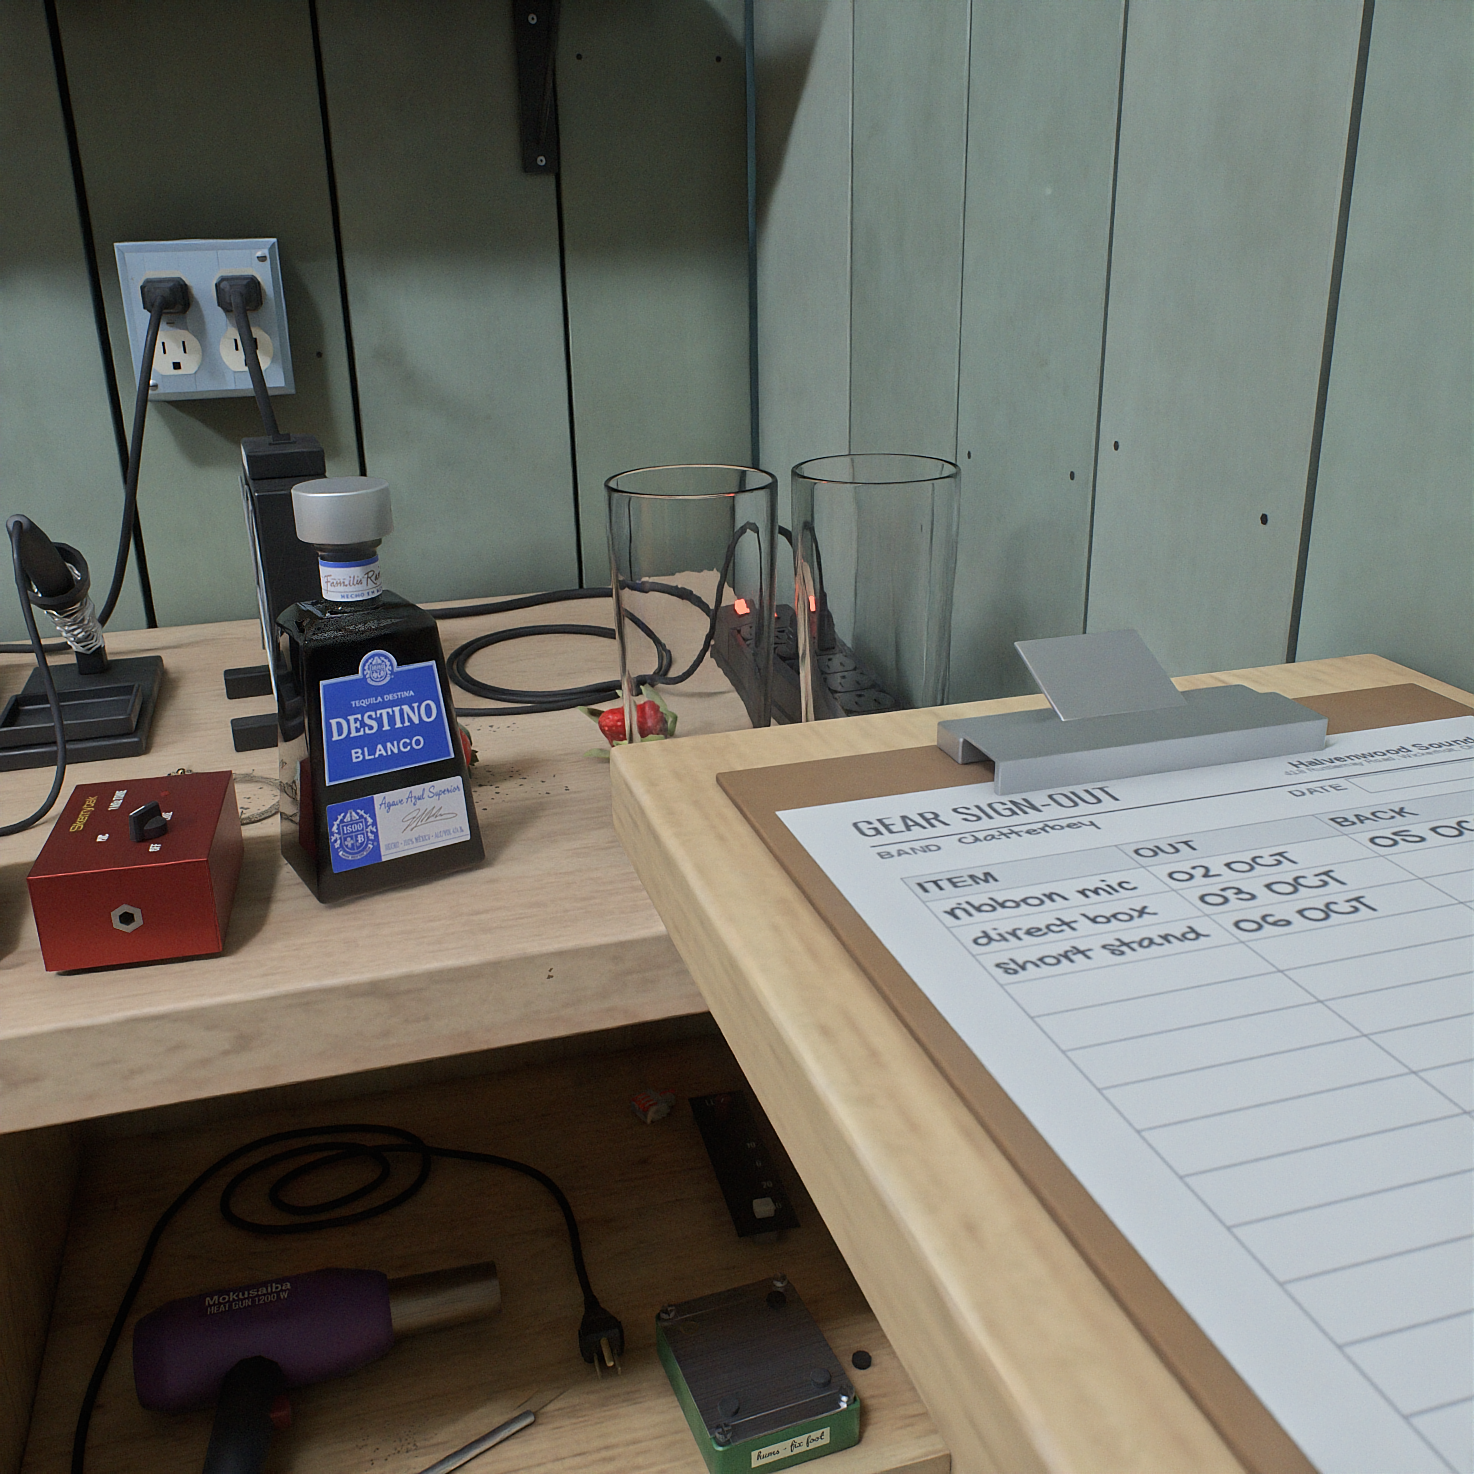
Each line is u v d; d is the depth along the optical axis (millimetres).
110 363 1028
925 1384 226
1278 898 320
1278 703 411
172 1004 566
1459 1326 199
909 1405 908
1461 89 439
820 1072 267
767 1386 881
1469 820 357
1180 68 570
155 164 978
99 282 1009
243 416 1046
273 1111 1217
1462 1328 199
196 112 975
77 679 919
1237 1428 184
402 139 1015
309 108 993
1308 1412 186
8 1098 557
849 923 314
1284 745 399
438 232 1042
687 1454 876
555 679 938
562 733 843
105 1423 908
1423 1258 212
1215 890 324
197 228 998
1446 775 384
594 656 983
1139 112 600
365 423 1071
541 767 793
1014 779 377
